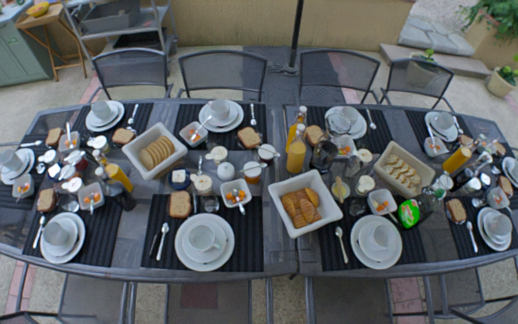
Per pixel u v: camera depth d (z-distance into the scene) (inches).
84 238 34.20
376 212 35.64
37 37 82.90
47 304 51.33
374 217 36.58
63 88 96.38
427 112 51.16
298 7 75.31
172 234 35.42
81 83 97.85
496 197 38.00
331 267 33.34
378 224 35.71
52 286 54.03
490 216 36.26
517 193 39.91
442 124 46.07
